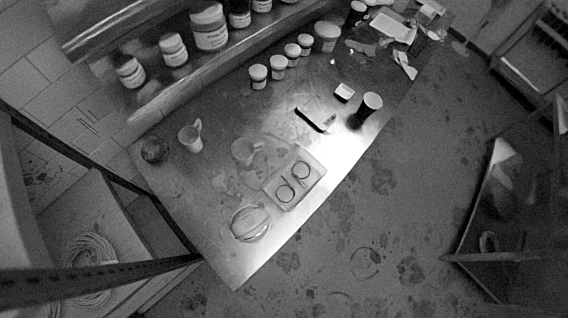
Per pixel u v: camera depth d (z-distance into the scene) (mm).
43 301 192
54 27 283
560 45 1448
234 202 709
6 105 346
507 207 1262
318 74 971
